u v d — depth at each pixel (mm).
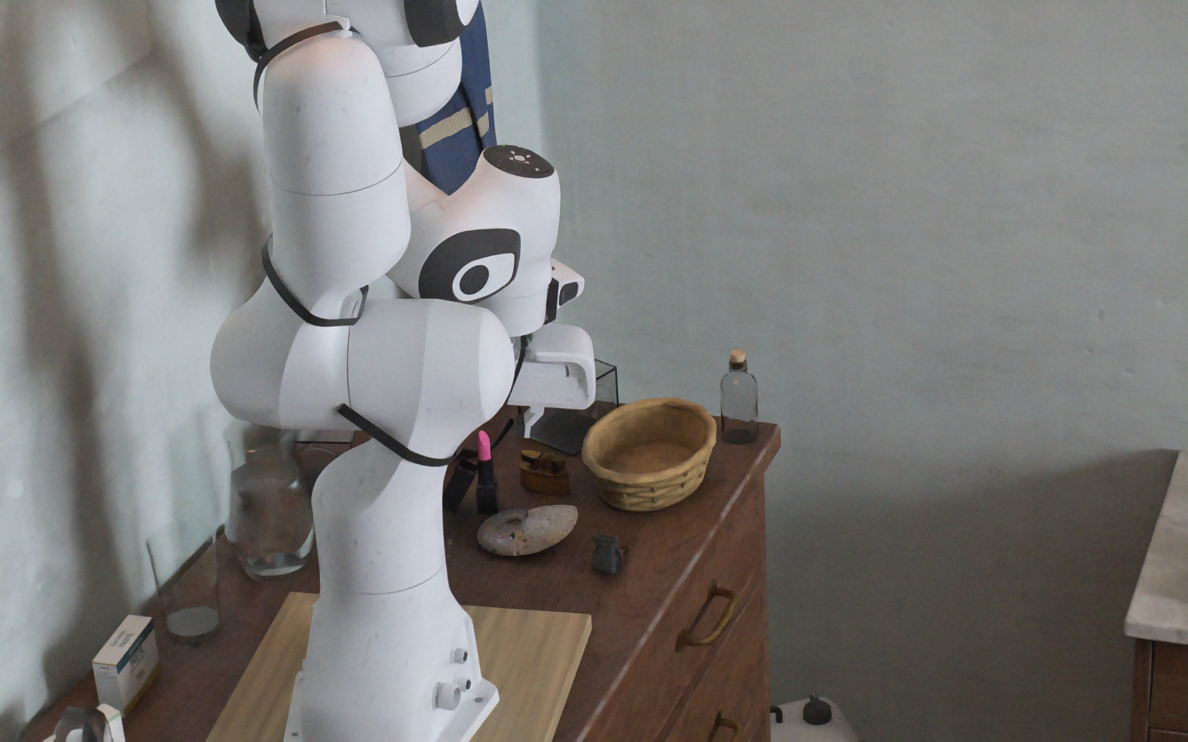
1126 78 2797
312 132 1852
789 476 3191
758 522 2568
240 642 2244
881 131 2957
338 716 1990
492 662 2150
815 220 3040
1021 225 2920
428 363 1940
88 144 2183
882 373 3075
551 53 3120
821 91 2974
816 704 3069
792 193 3041
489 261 2200
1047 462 3017
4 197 2066
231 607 2304
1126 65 2792
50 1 2109
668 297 3174
